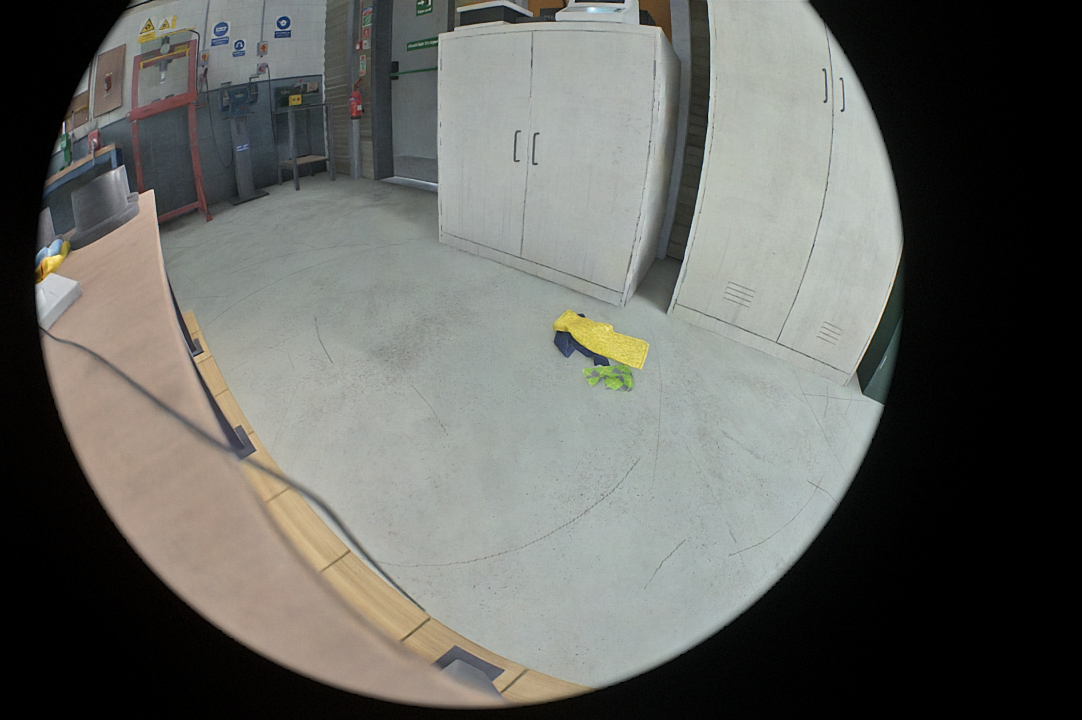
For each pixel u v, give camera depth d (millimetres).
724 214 957
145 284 191
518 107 1250
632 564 442
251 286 1367
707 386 869
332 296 1321
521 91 1213
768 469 544
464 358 1031
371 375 950
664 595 351
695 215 1033
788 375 835
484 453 732
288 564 61
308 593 54
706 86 1257
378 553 491
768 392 791
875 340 601
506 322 1198
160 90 1807
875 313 538
